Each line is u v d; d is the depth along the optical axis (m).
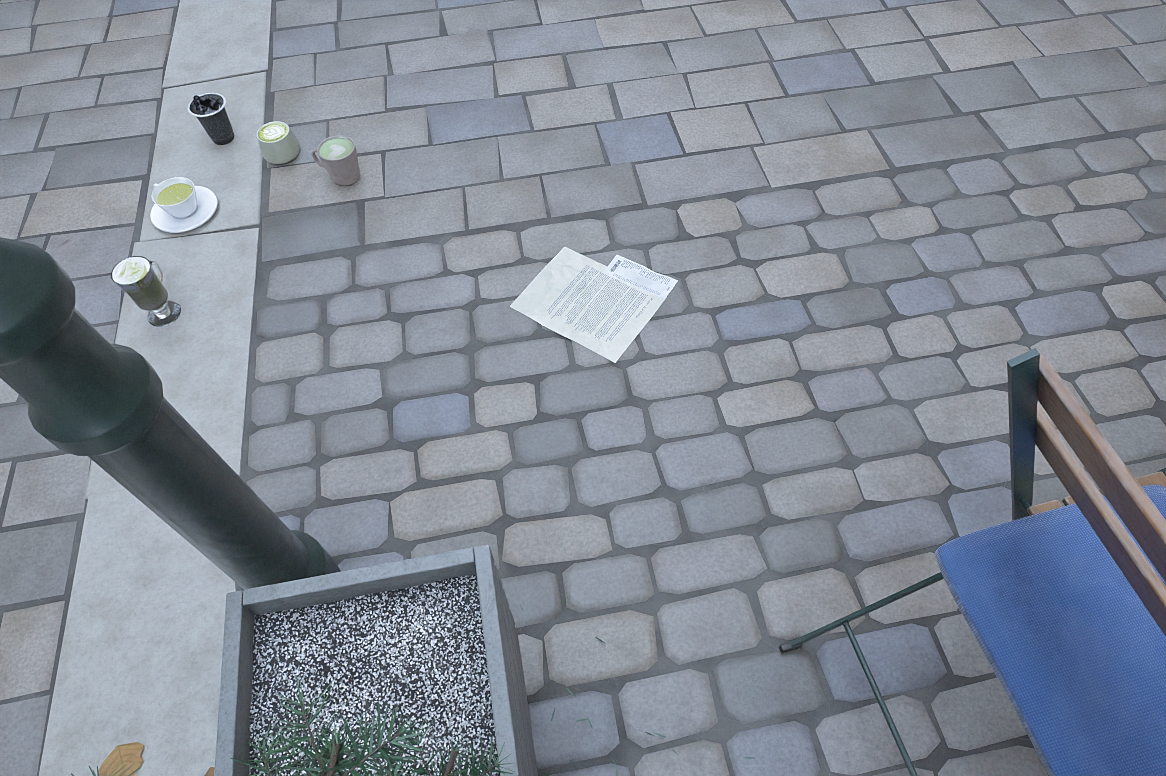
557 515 1.421
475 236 1.807
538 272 1.738
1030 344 1.605
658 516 1.408
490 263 1.761
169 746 1.213
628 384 1.576
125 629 1.318
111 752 1.208
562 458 1.485
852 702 1.231
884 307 1.663
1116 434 1.477
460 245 1.792
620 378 1.576
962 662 1.253
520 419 1.532
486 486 1.449
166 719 1.236
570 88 2.115
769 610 1.307
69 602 1.353
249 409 1.565
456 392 1.575
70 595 1.360
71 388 0.713
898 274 1.714
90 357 0.716
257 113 2.081
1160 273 1.701
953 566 0.838
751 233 1.790
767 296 1.694
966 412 1.512
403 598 0.953
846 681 1.242
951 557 0.844
